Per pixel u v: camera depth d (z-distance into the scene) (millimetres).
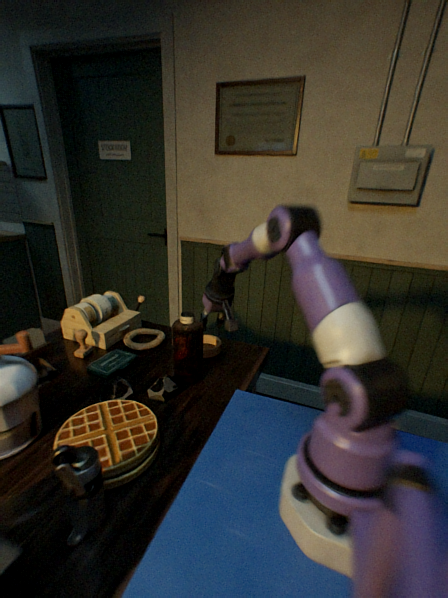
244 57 1581
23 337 516
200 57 1656
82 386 741
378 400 321
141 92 1942
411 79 1379
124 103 2006
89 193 2342
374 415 322
